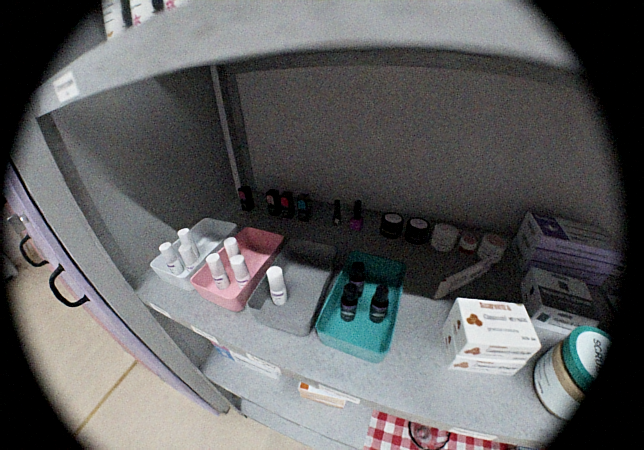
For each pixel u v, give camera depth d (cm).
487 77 35.9
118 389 99.7
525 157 40.2
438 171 49.4
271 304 37.9
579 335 20.7
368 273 42.3
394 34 7.1
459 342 26.0
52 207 30.3
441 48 30.0
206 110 57.3
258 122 59.4
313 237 52.4
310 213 57.9
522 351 22.9
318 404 56.5
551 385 20.9
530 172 41.2
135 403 95.2
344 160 56.7
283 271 43.4
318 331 29.4
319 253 44.8
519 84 34.1
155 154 47.1
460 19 6.0
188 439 85.0
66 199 32.3
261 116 58.1
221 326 35.0
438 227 46.8
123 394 98.0
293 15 7.8
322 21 7.6
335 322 34.8
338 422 52.7
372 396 26.2
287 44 8.5
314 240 51.5
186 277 38.1
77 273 35.8
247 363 63.0
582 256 33.4
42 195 28.5
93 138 34.4
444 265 43.4
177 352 62.6
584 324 26.2
